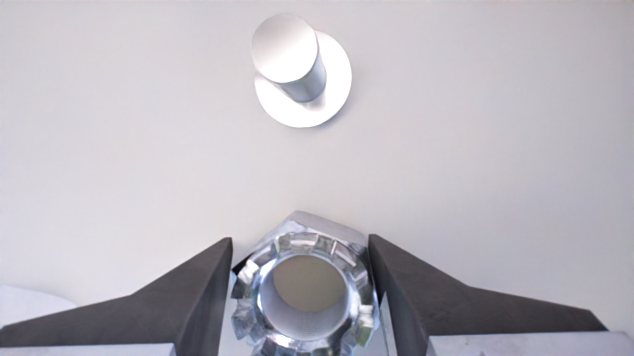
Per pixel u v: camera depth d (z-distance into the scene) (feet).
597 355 0.224
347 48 0.457
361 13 0.451
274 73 0.286
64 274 0.517
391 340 0.331
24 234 0.516
